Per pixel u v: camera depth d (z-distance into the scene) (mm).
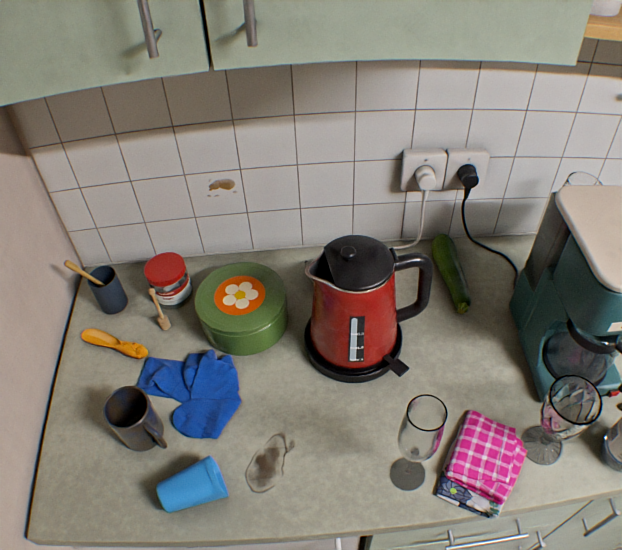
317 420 873
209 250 1108
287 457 831
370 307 795
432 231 1124
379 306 804
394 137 925
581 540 1174
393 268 790
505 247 1125
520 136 938
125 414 847
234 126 875
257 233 1084
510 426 859
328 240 1119
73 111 804
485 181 1023
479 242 1134
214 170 945
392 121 897
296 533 754
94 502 776
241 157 929
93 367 938
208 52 484
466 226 1048
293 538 761
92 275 979
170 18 437
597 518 985
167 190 969
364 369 904
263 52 479
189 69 483
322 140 918
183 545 761
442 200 1056
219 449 840
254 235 1087
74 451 831
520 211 1095
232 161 934
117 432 775
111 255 1086
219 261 1103
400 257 818
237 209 1027
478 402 889
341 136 914
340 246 811
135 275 1083
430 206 1066
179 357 952
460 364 938
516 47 490
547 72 828
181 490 740
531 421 863
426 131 919
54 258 983
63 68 458
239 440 850
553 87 852
